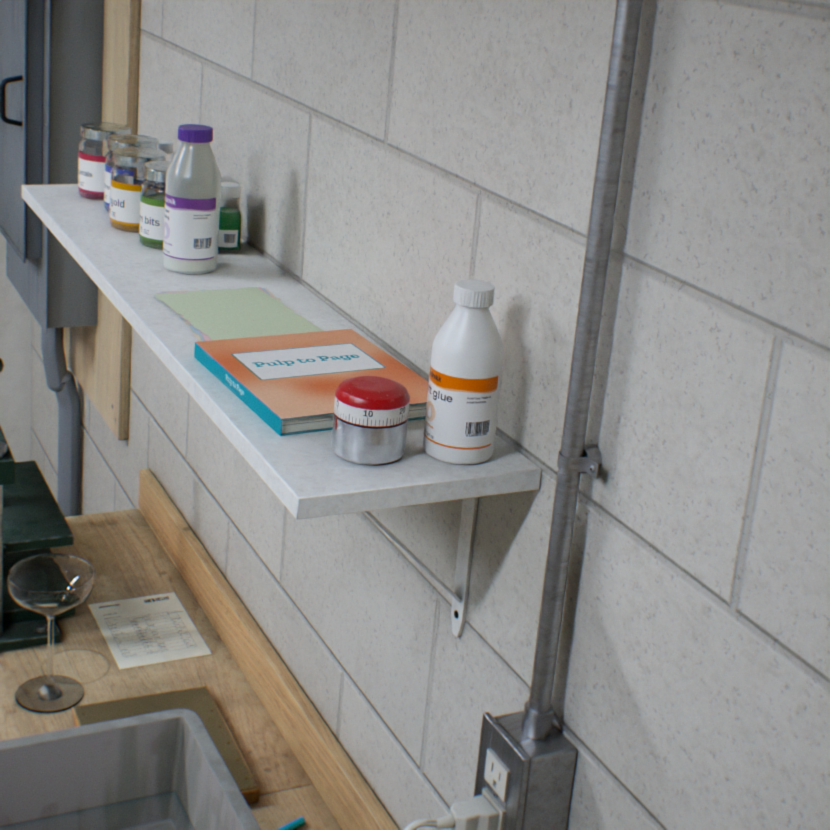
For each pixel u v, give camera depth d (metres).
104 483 2.601
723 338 0.950
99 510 2.649
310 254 1.618
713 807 0.987
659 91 1.000
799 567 0.893
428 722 1.399
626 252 1.047
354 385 1.150
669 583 1.020
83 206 1.924
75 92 2.362
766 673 0.928
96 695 1.777
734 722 0.961
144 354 2.298
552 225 1.139
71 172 2.400
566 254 1.123
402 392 1.152
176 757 1.500
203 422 2.025
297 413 1.204
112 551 2.151
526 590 1.209
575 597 1.137
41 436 3.122
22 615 1.903
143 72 2.215
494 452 1.199
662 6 0.992
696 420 0.981
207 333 1.432
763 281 0.910
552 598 1.117
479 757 1.187
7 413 3.199
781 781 0.920
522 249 1.184
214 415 1.257
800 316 0.880
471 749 1.318
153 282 1.602
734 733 0.961
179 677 1.832
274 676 1.740
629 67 0.996
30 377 3.197
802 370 0.881
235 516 1.916
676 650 1.017
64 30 2.324
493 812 1.153
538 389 1.173
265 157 1.735
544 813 1.149
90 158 1.943
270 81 1.706
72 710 1.714
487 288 1.141
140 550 2.162
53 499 2.002
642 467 1.043
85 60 2.353
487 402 1.153
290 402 1.228
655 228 1.013
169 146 1.968
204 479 2.035
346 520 1.562
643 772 1.063
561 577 1.112
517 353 1.201
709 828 0.992
